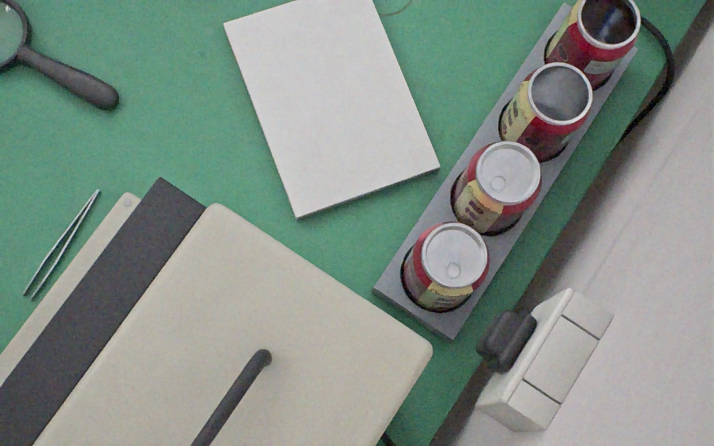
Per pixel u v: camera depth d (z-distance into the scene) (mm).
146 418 576
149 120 899
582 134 897
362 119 902
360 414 586
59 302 805
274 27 916
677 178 659
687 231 539
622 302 582
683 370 398
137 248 608
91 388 578
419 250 776
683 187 622
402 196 901
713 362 370
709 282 440
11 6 904
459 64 936
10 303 851
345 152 894
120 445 571
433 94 927
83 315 596
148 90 906
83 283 600
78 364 589
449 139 917
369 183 888
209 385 583
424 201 902
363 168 891
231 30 912
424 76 930
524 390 565
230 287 598
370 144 897
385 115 905
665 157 756
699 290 447
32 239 865
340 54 915
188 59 916
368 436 584
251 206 888
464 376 867
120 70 908
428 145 901
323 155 891
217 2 931
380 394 590
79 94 885
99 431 572
